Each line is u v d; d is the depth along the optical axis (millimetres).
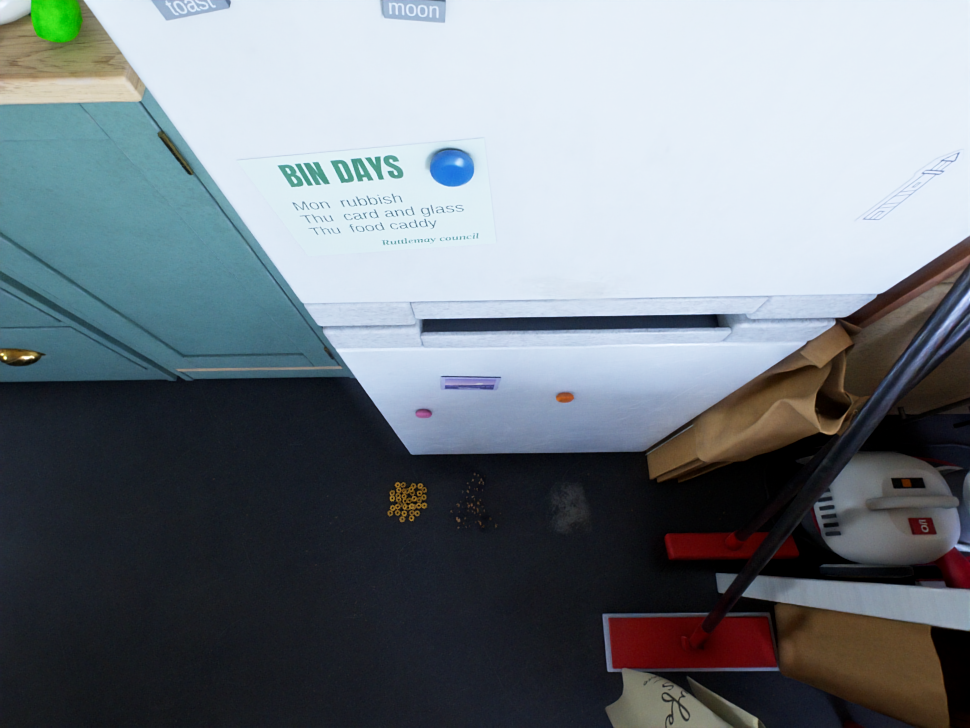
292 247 394
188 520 1189
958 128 289
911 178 328
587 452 1228
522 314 507
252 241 738
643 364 643
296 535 1173
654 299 482
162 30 231
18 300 892
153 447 1251
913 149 304
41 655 1096
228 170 315
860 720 1029
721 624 1080
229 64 248
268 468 1228
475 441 1062
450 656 1082
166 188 628
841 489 1006
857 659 849
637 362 636
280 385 1302
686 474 1149
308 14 225
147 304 930
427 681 1067
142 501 1206
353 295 467
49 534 1184
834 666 900
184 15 221
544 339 566
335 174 318
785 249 403
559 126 285
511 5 222
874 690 804
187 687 1071
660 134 291
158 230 721
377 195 337
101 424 1274
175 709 1057
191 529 1182
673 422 927
